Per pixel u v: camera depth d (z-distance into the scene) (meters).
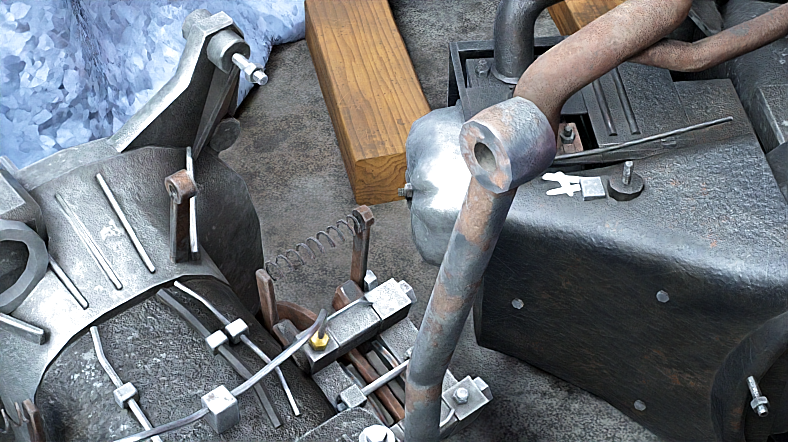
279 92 1.448
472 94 1.030
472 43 1.079
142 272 0.812
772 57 1.038
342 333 0.827
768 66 1.033
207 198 0.904
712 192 0.906
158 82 1.300
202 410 0.737
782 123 0.964
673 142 0.981
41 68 1.138
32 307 0.795
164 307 0.810
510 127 0.372
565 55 0.921
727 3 1.098
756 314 0.870
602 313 0.955
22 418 0.757
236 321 0.796
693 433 0.977
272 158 1.367
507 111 0.376
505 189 0.379
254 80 0.835
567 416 1.122
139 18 1.285
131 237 0.819
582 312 0.964
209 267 0.849
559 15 1.510
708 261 0.873
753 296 0.861
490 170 0.383
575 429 1.112
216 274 0.851
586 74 0.923
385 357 0.850
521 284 0.975
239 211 0.945
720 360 0.912
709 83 1.039
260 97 1.441
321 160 1.365
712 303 0.883
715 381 0.926
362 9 1.452
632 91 1.032
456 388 0.825
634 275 0.912
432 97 1.440
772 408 0.929
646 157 0.953
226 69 0.848
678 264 0.886
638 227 0.903
